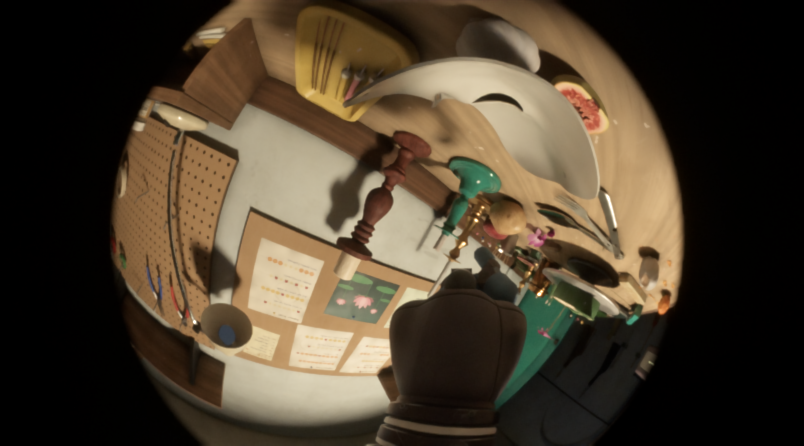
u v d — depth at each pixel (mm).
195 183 185
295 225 339
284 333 384
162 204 135
